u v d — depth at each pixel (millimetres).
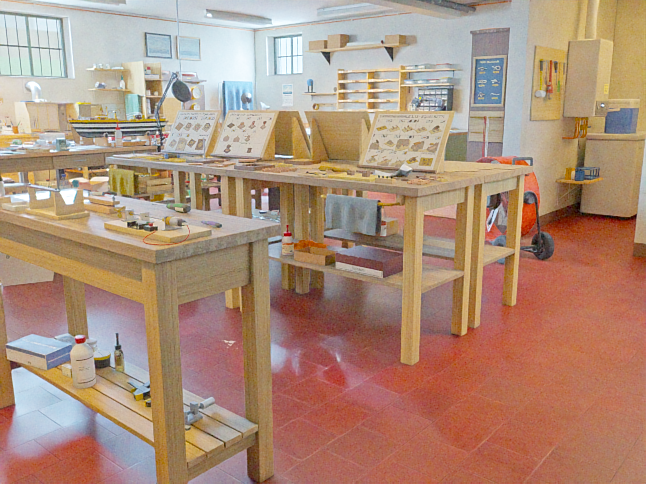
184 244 1482
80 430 2156
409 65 8185
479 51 5197
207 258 1588
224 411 1883
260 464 1838
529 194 4357
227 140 3890
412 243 2574
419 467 1931
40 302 3566
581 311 3387
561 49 5537
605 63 5646
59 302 3566
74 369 2022
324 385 2498
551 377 2567
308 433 2133
